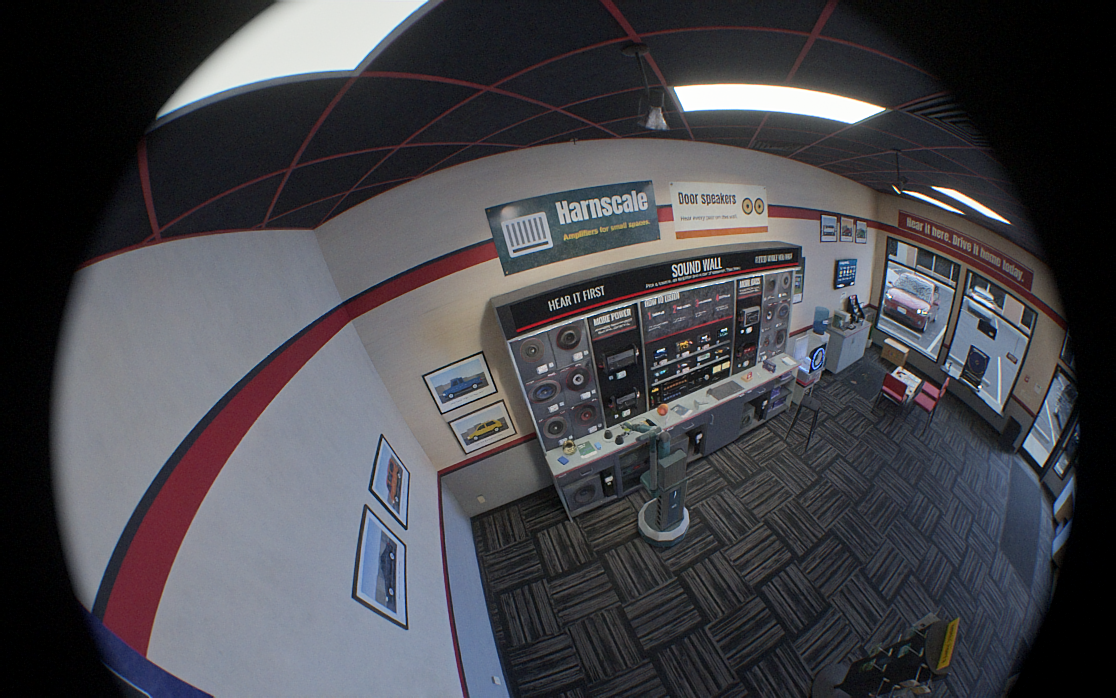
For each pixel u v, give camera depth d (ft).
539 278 8.211
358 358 6.913
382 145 2.850
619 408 10.389
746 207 8.463
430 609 5.745
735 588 8.160
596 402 10.152
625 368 9.773
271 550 2.405
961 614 3.038
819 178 8.131
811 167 7.729
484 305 8.141
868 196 9.194
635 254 8.622
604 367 9.400
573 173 6.649
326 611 2.865
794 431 11.435
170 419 1.320
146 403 0.989
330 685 2.159
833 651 5.334
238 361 2.567
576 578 9.907
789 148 5.580
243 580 1.788
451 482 11.203
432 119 2.692
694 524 10.388
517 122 3.863
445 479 11.031
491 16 0.854
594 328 8.627
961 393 8.699
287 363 3.793
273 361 3.403
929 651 1.681
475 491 11.845
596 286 7.518
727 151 6.988
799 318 12.728
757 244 8.923
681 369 10.594
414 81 1.554
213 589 1.342
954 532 5.206
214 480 1.840
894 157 2.586
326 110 1.281
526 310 7.312
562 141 5.903
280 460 3.139
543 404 9.513
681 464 8.016
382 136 2.555
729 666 6.384
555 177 6.600
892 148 2.142
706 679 6.316
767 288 9.767
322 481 4.031
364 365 7.204
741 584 8.189
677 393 11.159
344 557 3.833
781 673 5.612
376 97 1.543
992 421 6.179
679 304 9.041
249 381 2.770
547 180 6.598
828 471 10.103
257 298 3.048
